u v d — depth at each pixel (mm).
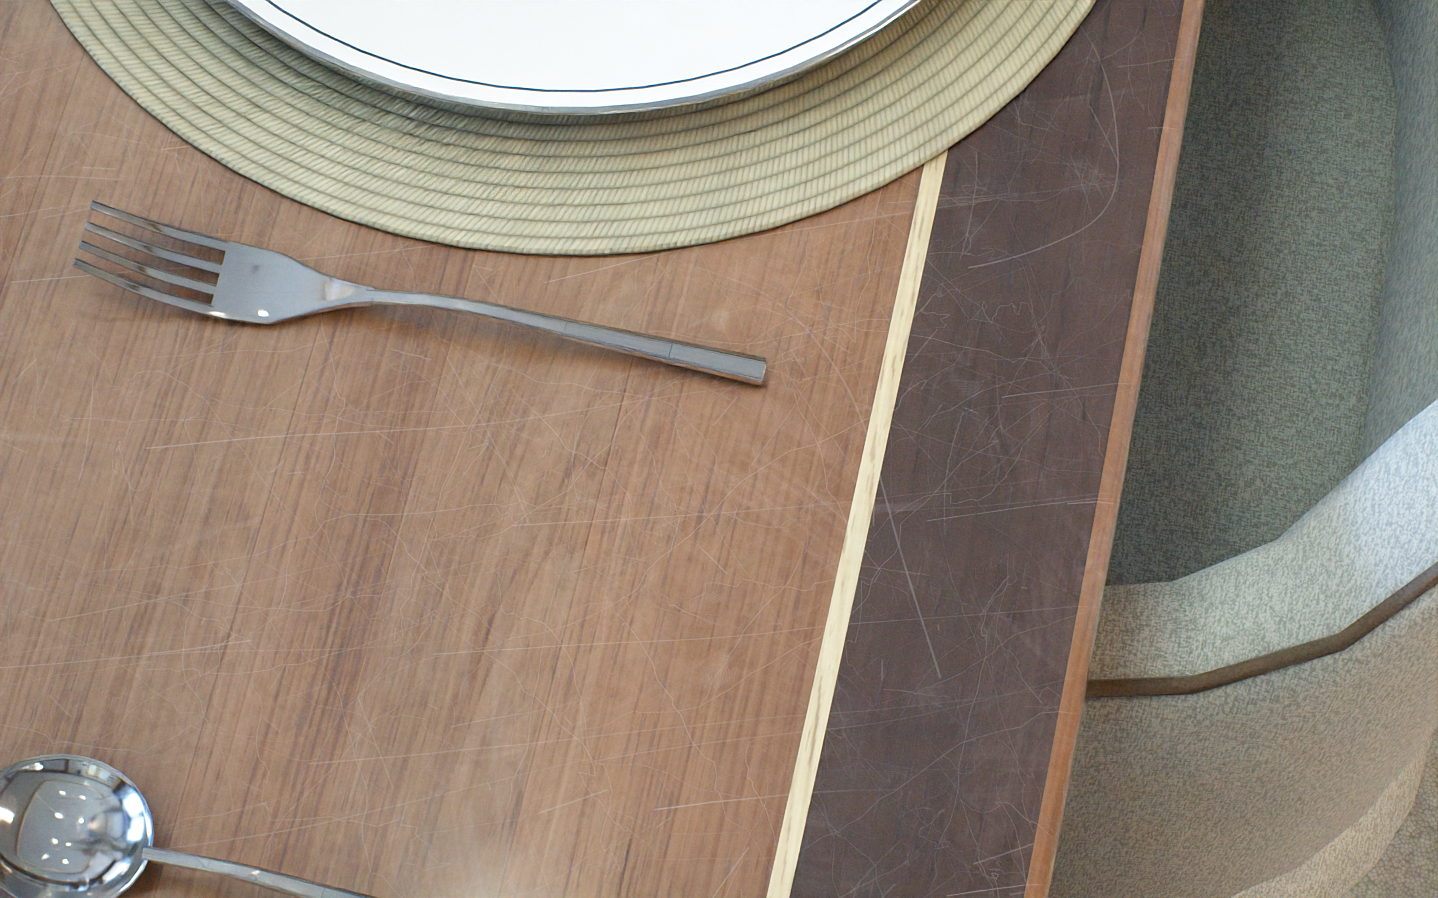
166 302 1046
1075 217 1080
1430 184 1341
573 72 1069
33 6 1097
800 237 1072
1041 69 1100
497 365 1049
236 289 1053
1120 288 1069
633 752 998
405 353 1049
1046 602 1023
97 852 974
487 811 988
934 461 1041
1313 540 1079
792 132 1085
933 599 1022
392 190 1070
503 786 991
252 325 1051
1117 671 1117
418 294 1043
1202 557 1329
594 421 1042
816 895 981
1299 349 1370
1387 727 1143
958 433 1046
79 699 996
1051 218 1079
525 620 1014
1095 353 1059
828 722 1004
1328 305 1380
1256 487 1343
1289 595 1084
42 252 1058
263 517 1024
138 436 1033
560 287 1061
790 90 1091
